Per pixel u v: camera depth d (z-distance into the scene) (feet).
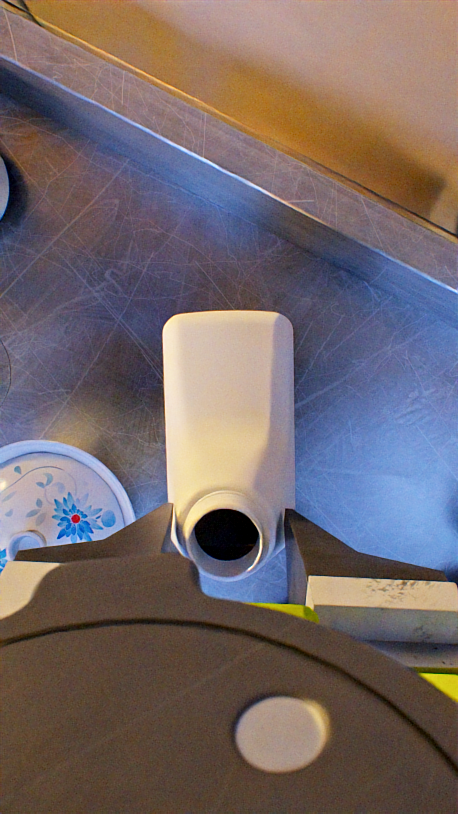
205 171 1.060
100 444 1.365
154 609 0.194
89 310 1.338
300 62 1.006
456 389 1.335
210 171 1.042
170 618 0.189
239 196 1.119
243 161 0.999
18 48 0.990
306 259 1.317
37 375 1.354
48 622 0.194
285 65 1.043
